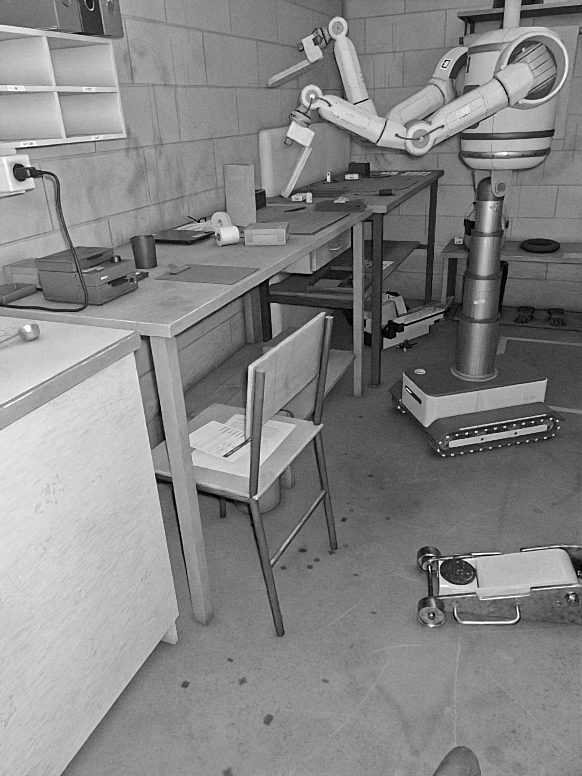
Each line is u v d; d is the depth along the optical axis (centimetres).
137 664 141.0
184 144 233.3
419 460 238.2
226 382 256.3
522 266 396.0
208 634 163.3
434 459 238.4
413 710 140.2
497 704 140.7
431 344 351.9
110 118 164.1
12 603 102.2
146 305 138.8
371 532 199.3
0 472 96.3
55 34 138.7
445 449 239.7
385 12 365.4
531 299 402.5
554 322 375.9
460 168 385.6
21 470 100.4
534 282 397.2
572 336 353.7
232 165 220.4
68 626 116.4
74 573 116.1
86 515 117.3
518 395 246.9
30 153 165.5
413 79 374.7
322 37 202.1
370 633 161.2
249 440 168.3
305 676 149.9
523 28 192.5
